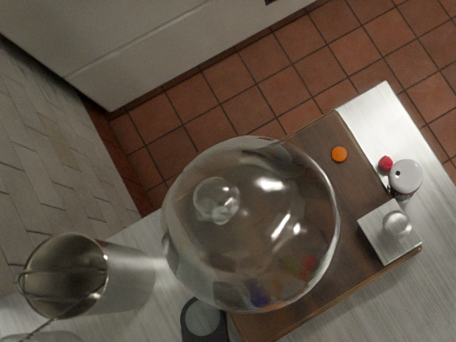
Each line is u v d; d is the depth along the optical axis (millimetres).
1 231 732
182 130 1570
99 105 1576
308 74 1603
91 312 477
